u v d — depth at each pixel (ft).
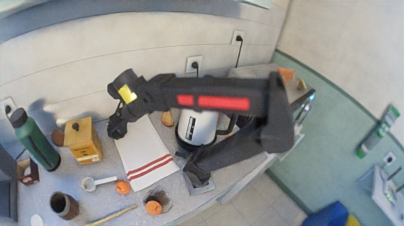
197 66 2.334
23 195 0.585
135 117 1.199
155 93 0.914
